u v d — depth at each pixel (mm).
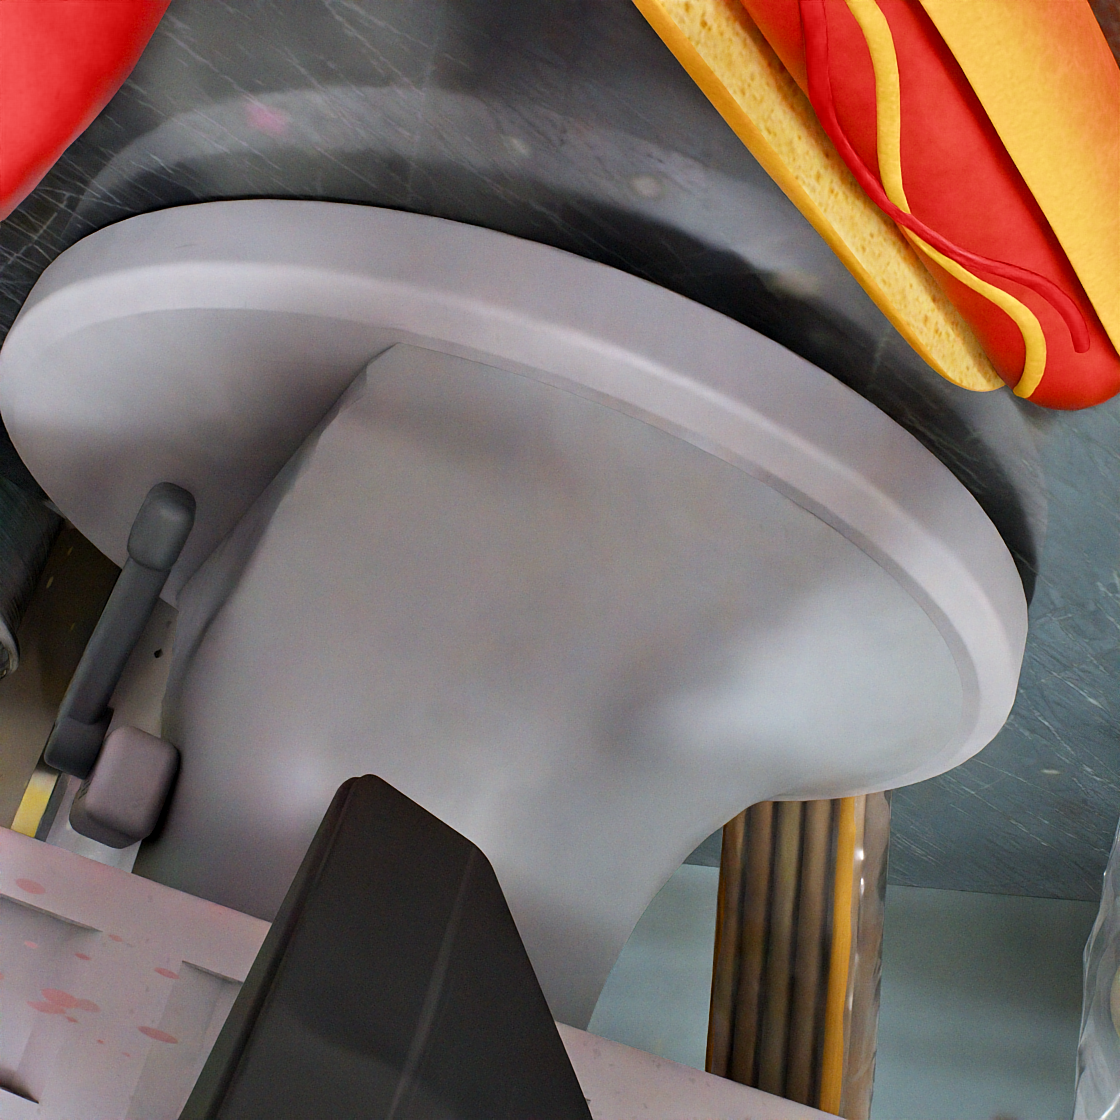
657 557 289
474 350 263
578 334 258
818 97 175
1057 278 196
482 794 298
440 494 286
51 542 665
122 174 293
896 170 182
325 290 264
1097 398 214
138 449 343
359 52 240
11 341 322
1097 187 180
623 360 259
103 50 171
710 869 755
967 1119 613
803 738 336
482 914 108
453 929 106
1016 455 290
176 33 248
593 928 315
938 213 187
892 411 290
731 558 289
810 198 193
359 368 279
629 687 303
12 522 607
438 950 104
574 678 299
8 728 753
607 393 263
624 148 244
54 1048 156
